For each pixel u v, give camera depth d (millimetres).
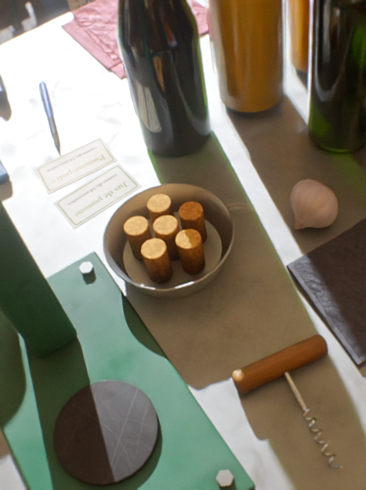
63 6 2122
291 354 516
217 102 744
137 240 584
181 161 693
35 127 761
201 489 470
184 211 587
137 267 609
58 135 746
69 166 711
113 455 490
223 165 681
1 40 2353
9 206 687
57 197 685
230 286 587
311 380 521
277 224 623
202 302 580
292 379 524
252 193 652
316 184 588
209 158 690
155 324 573
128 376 535
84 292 594
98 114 760
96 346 557
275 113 720
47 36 880
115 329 565
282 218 627
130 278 600
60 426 510
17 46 875
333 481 469
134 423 504
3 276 453
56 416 521
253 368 513
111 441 497
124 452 490
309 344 519
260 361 518
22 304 487
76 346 559
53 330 534
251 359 540
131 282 562
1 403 535
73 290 597
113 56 822
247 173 669
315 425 497
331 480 469
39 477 491
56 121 763
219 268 575
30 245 649
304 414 493
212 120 726
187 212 585
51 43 868
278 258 599
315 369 526
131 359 545
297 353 516
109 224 608
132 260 615
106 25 867
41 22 2390
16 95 806
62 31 882
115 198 672
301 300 568
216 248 610
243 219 633
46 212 674
